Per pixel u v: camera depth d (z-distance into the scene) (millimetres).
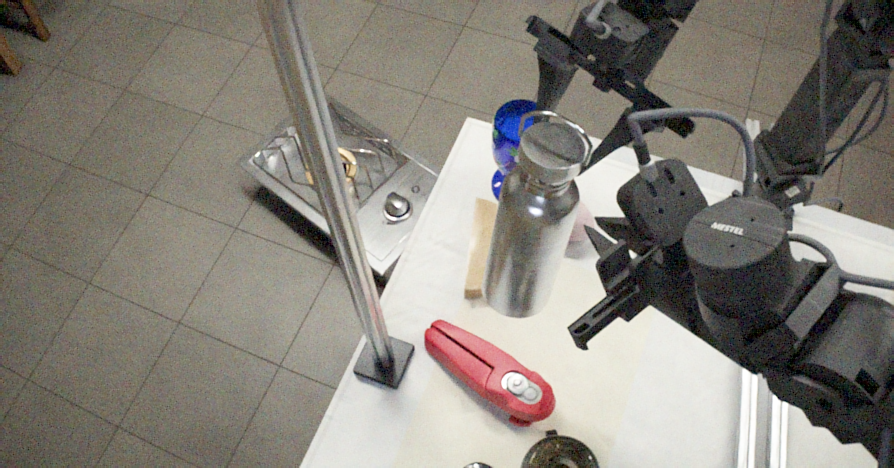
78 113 2378
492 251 774
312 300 2020
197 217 2163
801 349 479
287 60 522
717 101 2297
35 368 1947
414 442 944
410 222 1974
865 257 1043
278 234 2124
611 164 1137
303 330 1979
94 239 2140
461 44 2447
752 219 466
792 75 2340
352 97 2356
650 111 488
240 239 2121
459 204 1113
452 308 1033
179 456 1822
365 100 2348
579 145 680
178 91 2401
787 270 458
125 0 2629
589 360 988
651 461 919
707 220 482
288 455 1817
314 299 2022
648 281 565
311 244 2104
